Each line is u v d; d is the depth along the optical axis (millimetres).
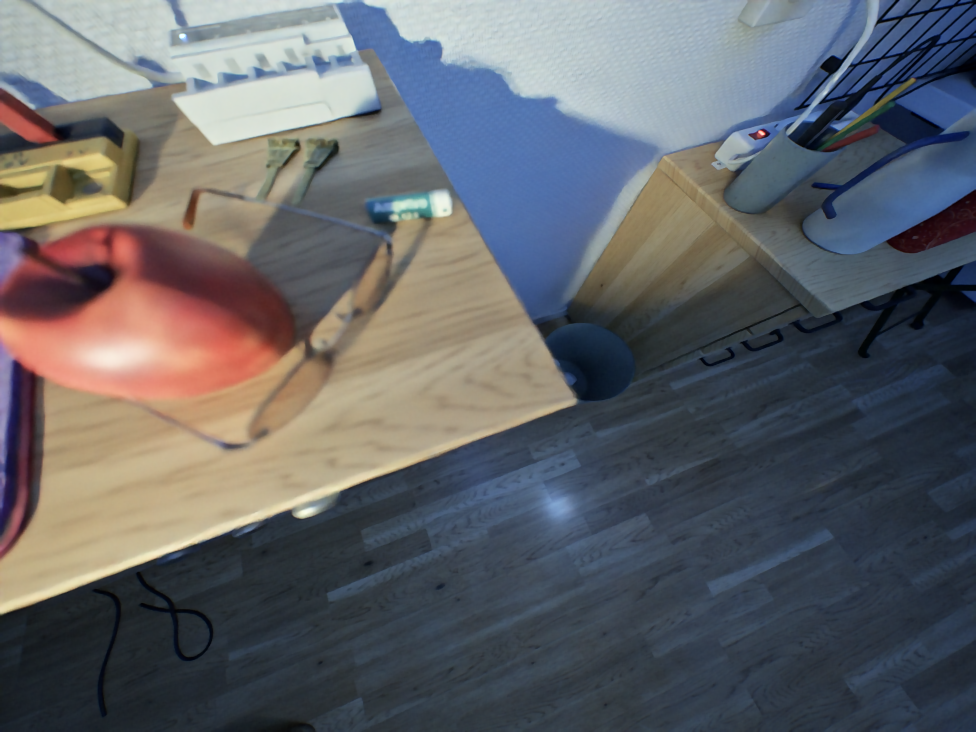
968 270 1006
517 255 629
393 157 184
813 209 425
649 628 731
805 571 775
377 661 712
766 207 408
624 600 754
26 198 150
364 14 232
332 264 150
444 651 718
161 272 78
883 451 893
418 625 739
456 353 129
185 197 172
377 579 779
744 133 432
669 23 313
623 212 615
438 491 863
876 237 356
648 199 542
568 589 765
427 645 723
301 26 190
